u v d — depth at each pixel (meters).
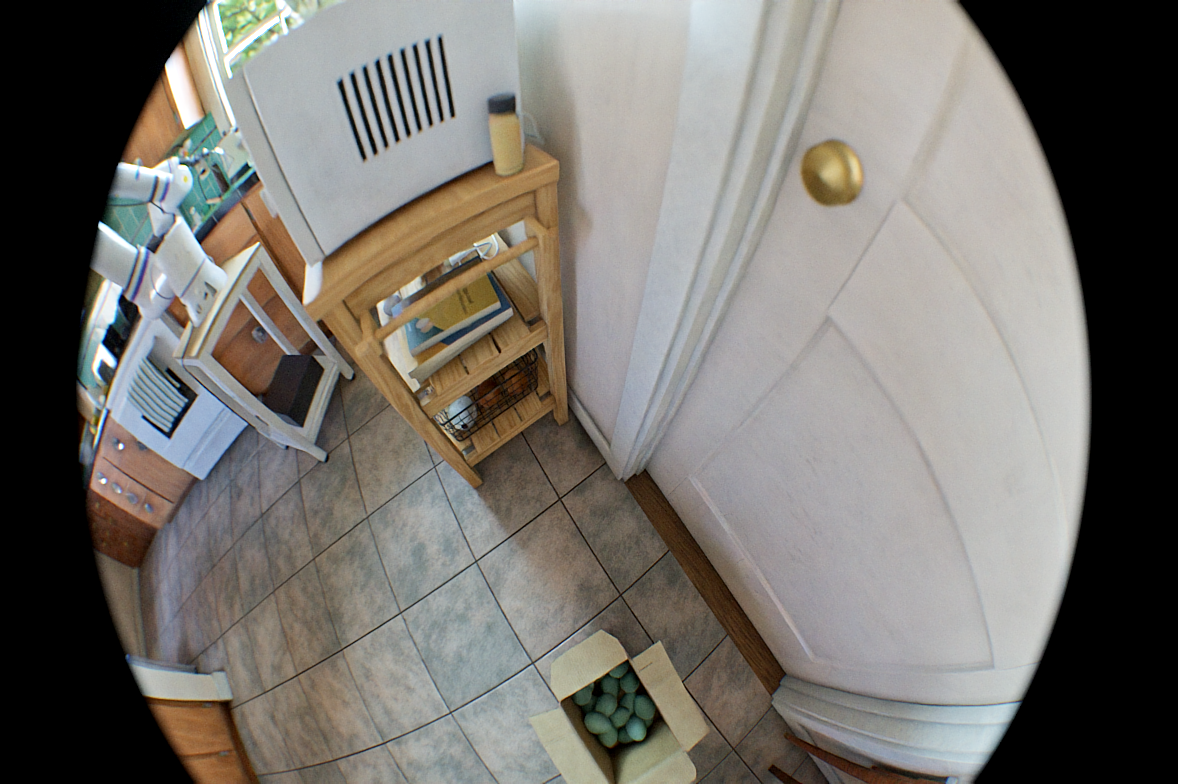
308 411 0.943
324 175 0.231
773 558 0.601
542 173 0.396
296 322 1.028
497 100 0.286
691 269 0.337
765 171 0.241
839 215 0.216
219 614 0.583
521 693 0.730
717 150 0.224
